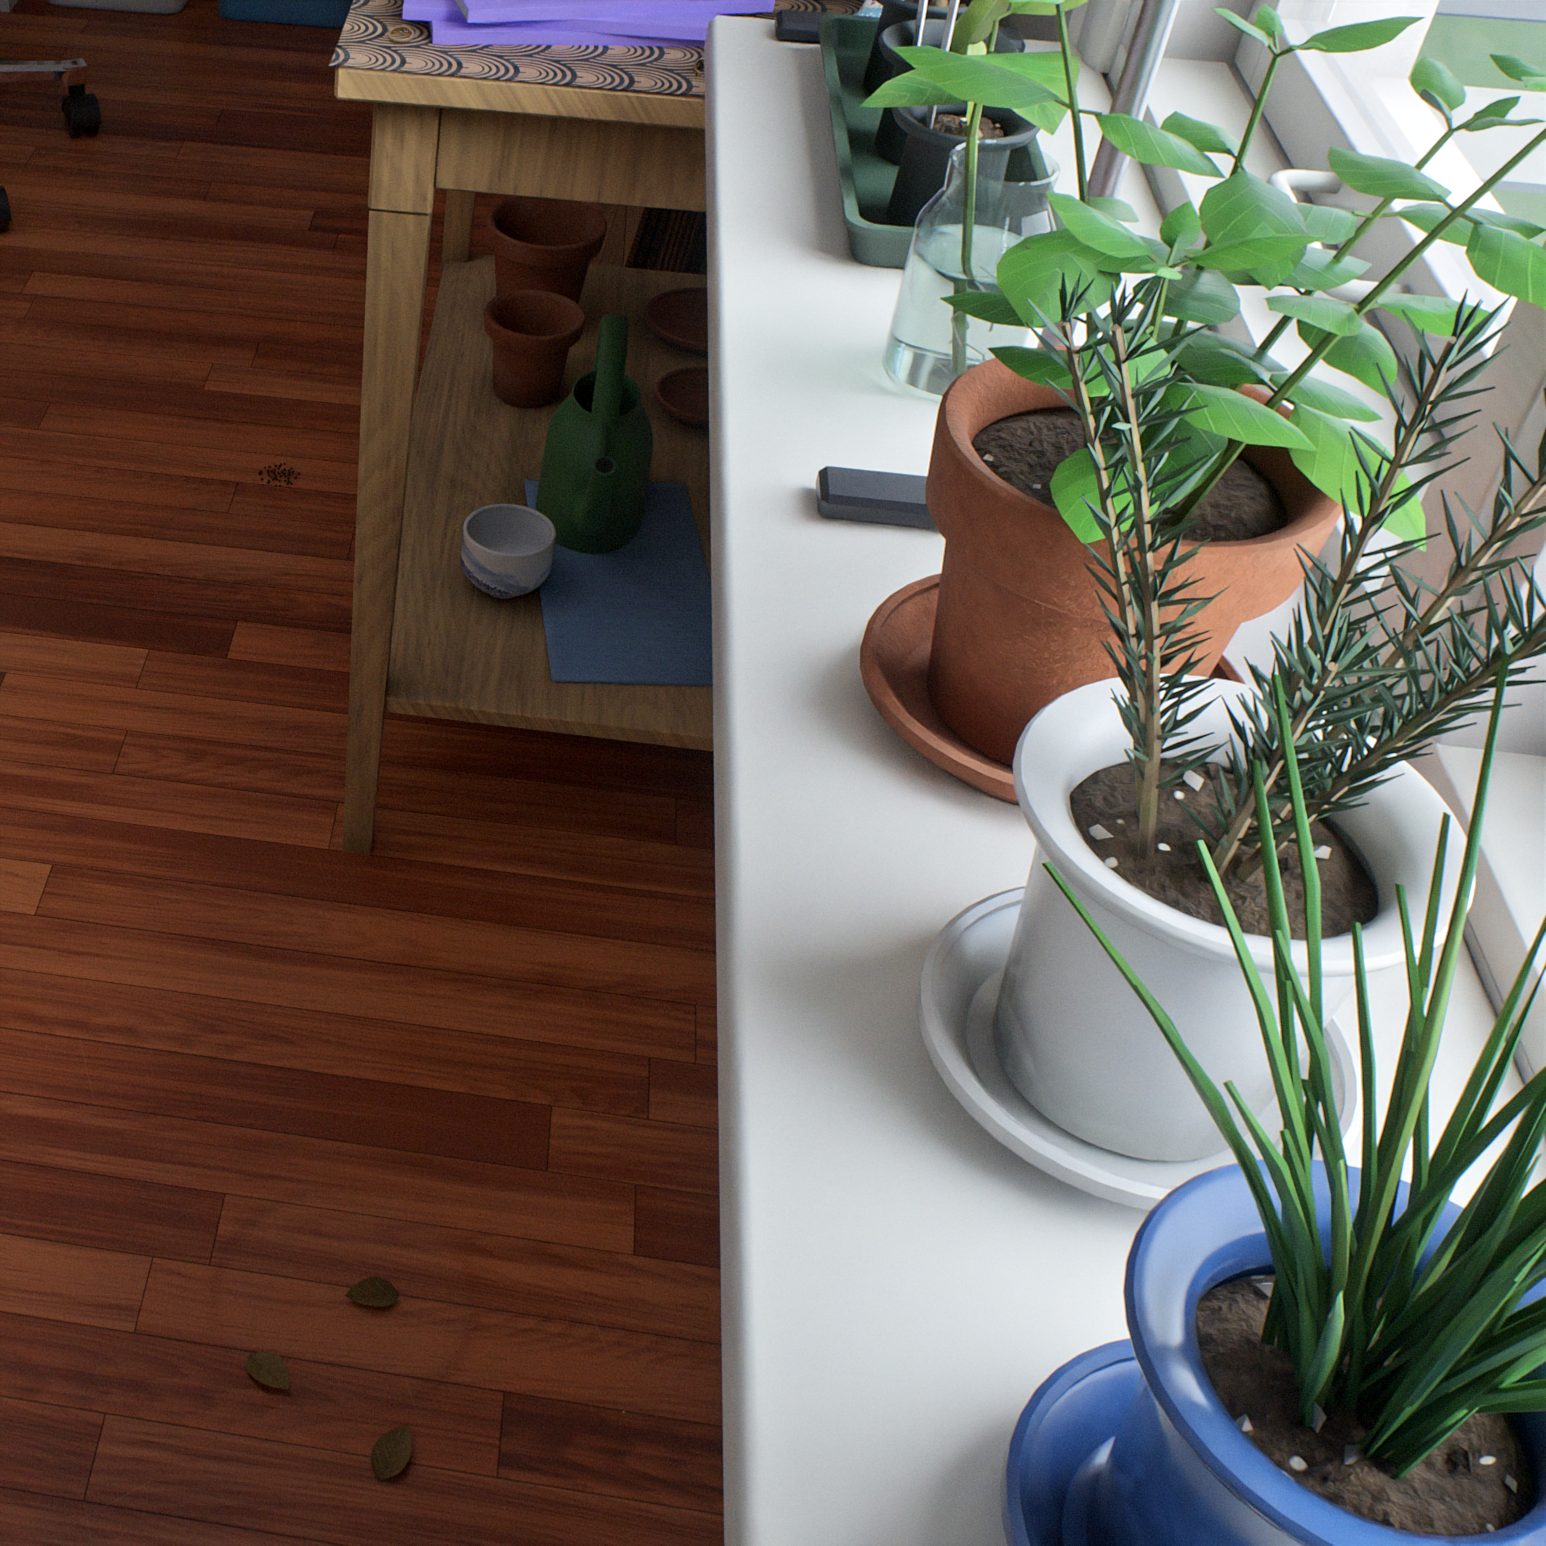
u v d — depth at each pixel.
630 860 1.925
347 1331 1.517
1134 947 0.511
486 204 3.045
